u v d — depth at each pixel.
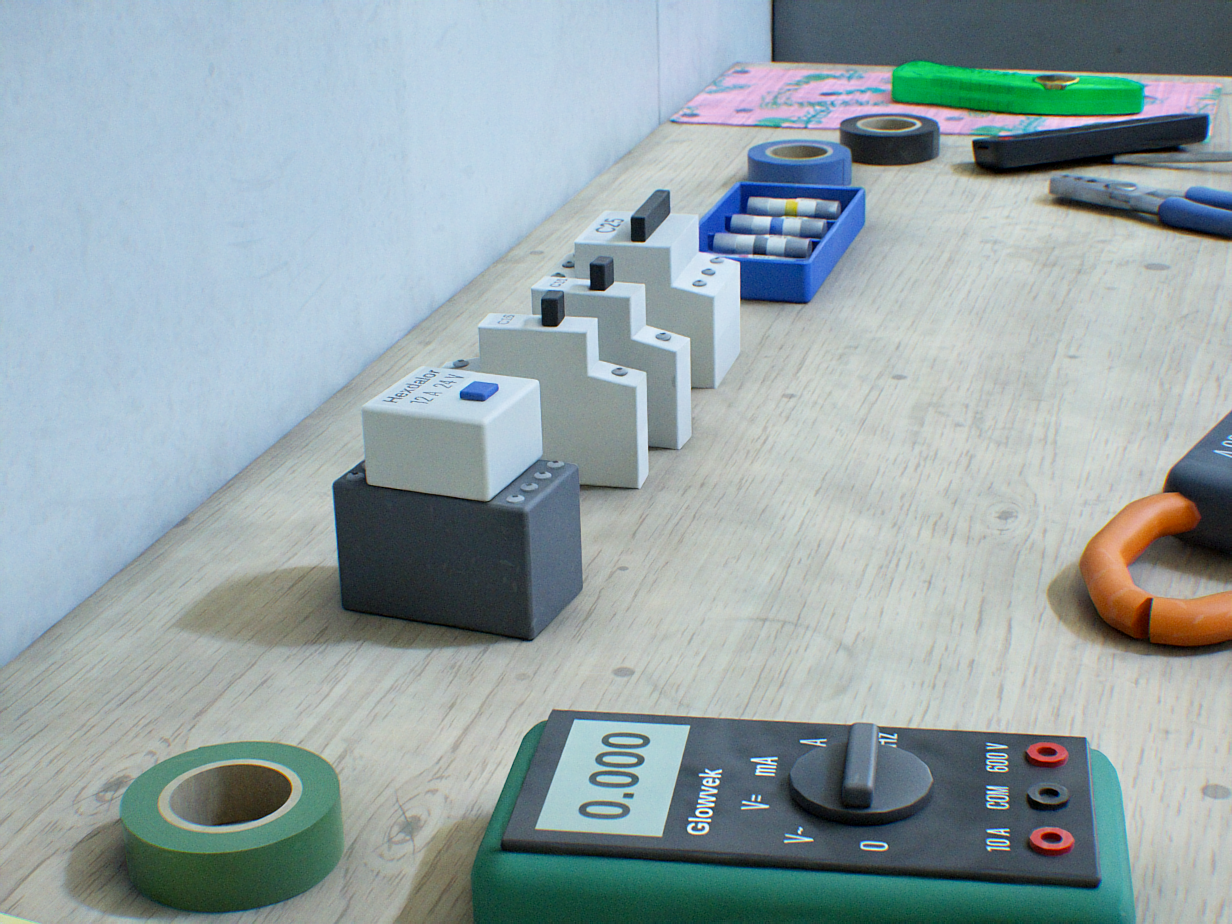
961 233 1.199
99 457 0.799
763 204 1.208
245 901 0.597
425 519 0.744
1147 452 0.892
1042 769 0.582
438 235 1.105
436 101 1.087
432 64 1.078
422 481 0.739
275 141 0.917
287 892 0.601
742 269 1.091
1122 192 1.219
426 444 0.733
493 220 1.181
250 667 0.734
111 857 0.625
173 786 0.624
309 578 0.800
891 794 0.564
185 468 0.864
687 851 0.550
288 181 0.932
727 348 0.995
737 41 1.669
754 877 0.546
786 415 0.943
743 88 1.554
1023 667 0.718
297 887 0.603
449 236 1.120
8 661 0.752
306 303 0.960
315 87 0.950
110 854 0.627
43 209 0.749
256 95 0.896
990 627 0.747
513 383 0.754
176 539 0.836
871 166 1.343
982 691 0.704
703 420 0.940
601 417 0.862
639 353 0.898
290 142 0.931
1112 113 1.440
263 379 0.925
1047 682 0.708
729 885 0.546
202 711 0.706
